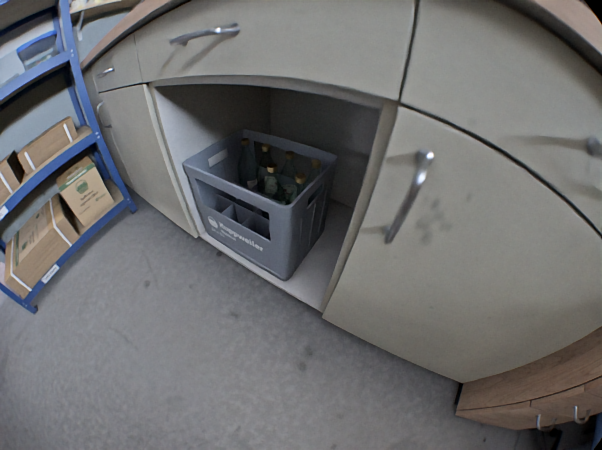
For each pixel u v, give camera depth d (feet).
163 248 3.076
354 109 2.220
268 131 3.055
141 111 1.539
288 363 2.110
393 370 2.007
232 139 2.405
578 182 0.274
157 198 2.792
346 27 0.501
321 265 2.538
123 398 1.547
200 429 1.514
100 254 2.896
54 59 1.033
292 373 2.034
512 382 0.932
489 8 0.200
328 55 0.609
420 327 1.324
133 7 2.023
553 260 0.469
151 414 1.512
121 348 1.968
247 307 2.546
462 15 0.273
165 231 3.311
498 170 0.509
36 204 2.348
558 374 0.484
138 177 2.801
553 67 0.169
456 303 0.988
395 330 1.535
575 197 0.304
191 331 2.277
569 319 0.453
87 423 1.141
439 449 1.225
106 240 3.111
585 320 0.353
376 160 0.863
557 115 0.245
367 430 1.558
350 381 1.960
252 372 2.021
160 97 1.431
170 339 2.172
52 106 1.923
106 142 2.948
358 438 1.504
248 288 2.722
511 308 0.741
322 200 2.196
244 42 0.709
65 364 1.558
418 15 0.355
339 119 2.414
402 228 0.934
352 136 2.476
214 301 2.570
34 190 2.221
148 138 1.787
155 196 2.798
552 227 0.429
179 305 2.487
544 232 0.465
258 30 0.642
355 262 1.284
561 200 0.360
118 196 3.349
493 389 1.113
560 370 0.485
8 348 1.185
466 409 1.285
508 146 0.438
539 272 0.545
